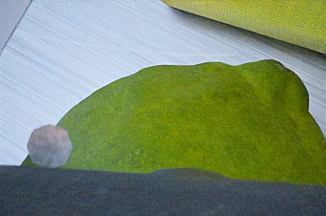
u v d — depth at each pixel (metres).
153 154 0.092
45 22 0.265
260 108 0.102
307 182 0.097
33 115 0.257
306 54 0.233
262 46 0.238
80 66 0.256
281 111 0.106
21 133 0.257
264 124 0.099
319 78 0.230
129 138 0.095
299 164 0.098
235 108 0.099
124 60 0.252
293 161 0.097
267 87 0.107
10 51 0.266
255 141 0.096
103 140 0.097
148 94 0.101
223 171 0.092
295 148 0.099
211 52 0.243
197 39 0.246
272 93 0.106
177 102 0.098
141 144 0.093
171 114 0.096
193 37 0.246
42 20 0.265
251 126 0.097
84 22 0.260
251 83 0.108
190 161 0.092
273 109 0.104
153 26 0.252
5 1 0.571
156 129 0.095
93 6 0.260
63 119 0.108
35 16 0.267
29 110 0.258
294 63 0.234
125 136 0.095
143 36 0.252
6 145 0.258
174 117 0.096
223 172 0.092
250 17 0.222
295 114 0.108
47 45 0.262
